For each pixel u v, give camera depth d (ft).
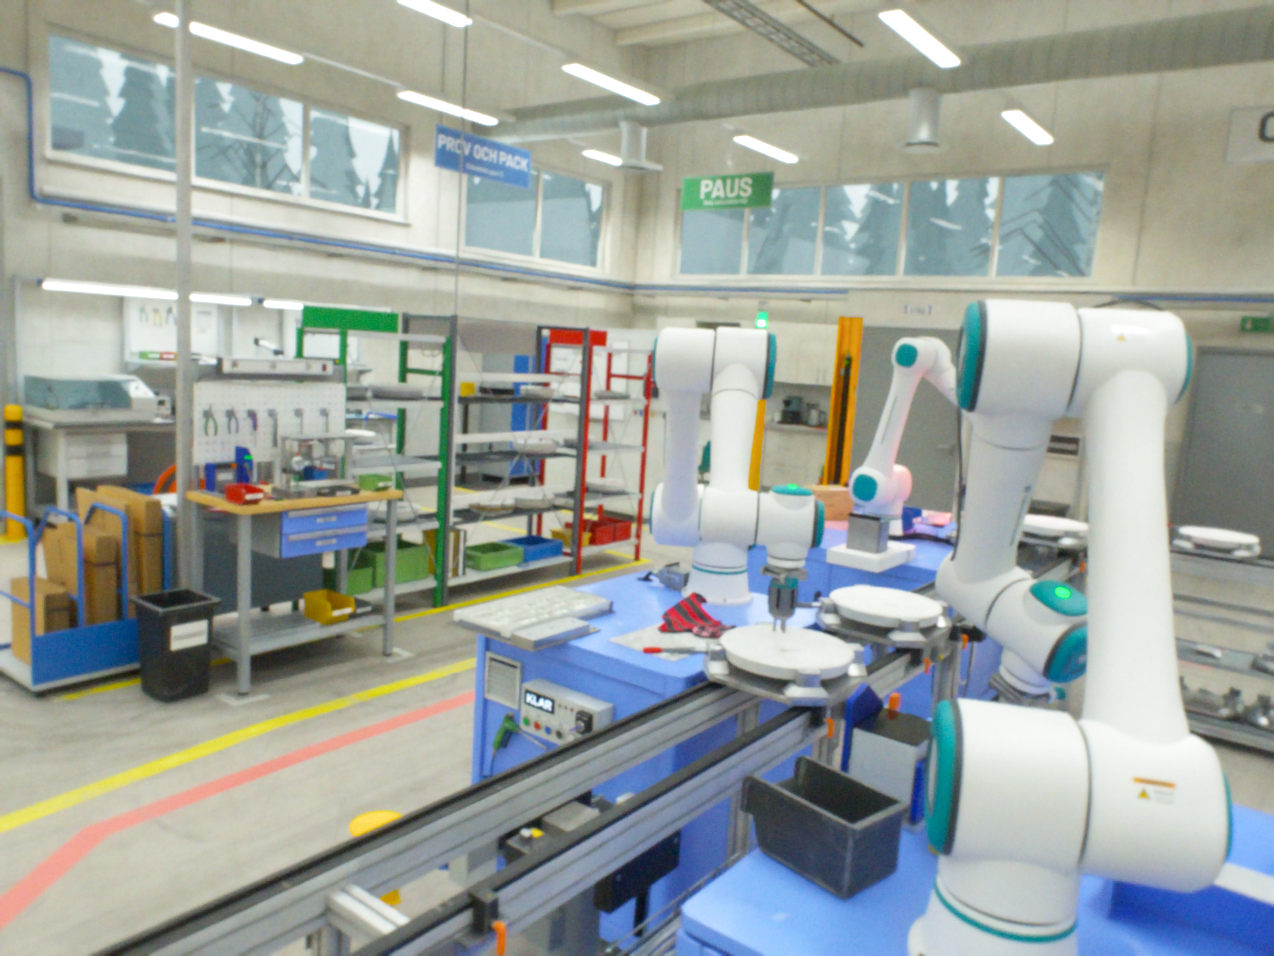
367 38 30.687
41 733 12.684
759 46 38.809
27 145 23.453
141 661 14.205
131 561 14.661
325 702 14.363
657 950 5.596
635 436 30.375
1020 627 5.652
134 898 9.234
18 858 9.775
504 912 4.749
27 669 14.248
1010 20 32.868
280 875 4.648
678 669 8.109
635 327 43.646
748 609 10.166
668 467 9.727
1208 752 4.002
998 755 4.038
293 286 29.758
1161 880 3.939
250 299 26.686
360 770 12.224
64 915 8.904
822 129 37.381
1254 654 15.670
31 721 13.032
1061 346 4.877
